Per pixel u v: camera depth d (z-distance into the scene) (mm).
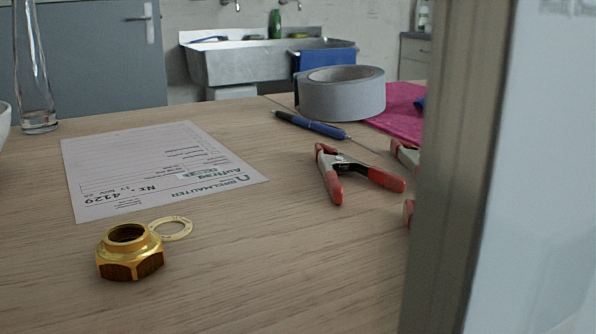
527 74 85
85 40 2102
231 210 300
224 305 207
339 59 2495
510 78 83
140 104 2339
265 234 271
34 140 444
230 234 270
